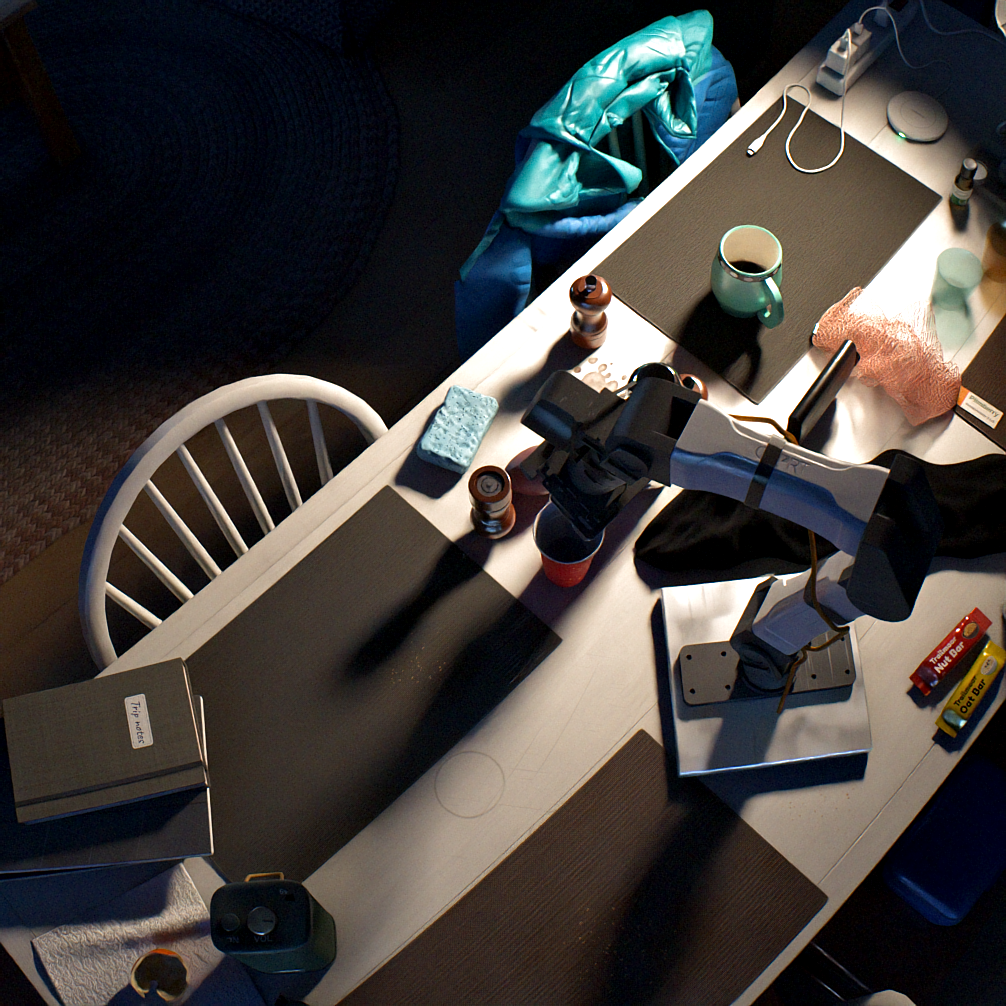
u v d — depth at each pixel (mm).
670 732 1301
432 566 1484
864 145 1715
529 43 3007
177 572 2366
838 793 1208
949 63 1770
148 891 1311
